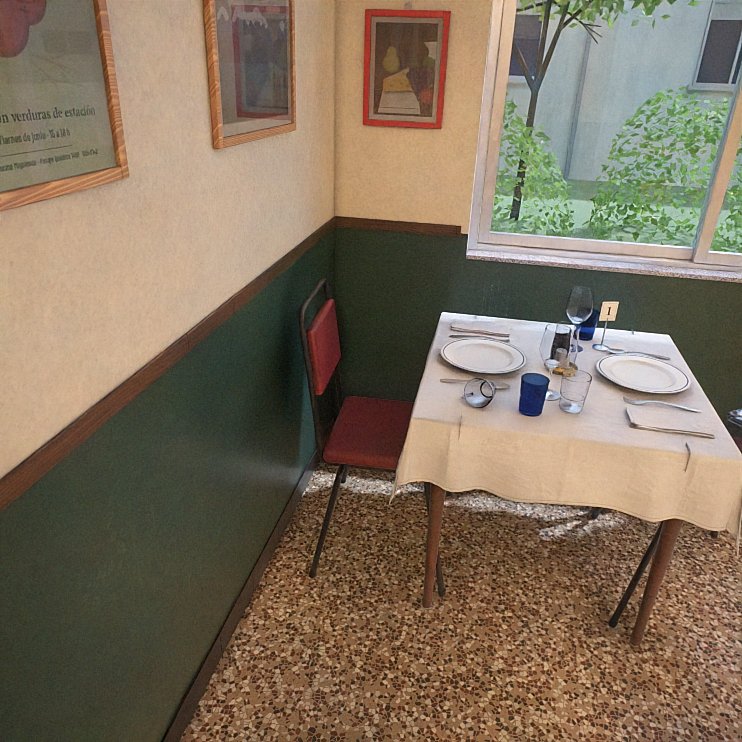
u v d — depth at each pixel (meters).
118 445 1.148
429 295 2.563
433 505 1.793
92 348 1.036
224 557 1.746
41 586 0.979
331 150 2.342
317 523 2.343
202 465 1.527
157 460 1.300
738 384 2.466
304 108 1.972
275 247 1.859
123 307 1.112
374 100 2.273
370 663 1.797
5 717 0.933
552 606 2.014
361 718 1.643
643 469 1.527
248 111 1.531
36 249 0.882
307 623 1.919
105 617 1.174
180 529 1.447
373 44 2.192
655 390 1.747
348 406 2.222
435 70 2.189
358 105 2.298
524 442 1.565
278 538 2.231
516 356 1.930
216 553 1.684
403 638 1.880
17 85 0.803
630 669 1.809
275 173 1.786
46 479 0.961
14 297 0.851
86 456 1.055
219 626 1.771
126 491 1.195
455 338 2.096
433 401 1.687
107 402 1.084
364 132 2.335
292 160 1.918
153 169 1.155
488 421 1.599
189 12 1.215
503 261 2.435
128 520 1.214
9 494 0.875
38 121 0.847
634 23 7.007
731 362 2.433
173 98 1.194
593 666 1.814
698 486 1.518
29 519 0.934
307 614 1.950
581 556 2.230
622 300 2.414
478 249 2.525
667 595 2.075
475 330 2.147
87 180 0.949
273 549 2.185
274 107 1.699
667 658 1.848
